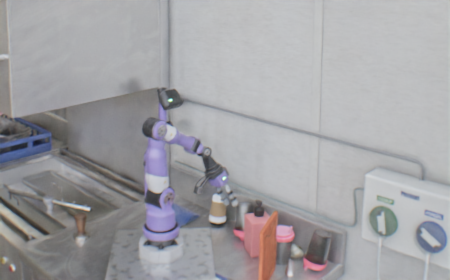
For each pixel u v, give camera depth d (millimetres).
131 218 2104
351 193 1754
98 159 2645
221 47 2106
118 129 2509
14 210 2324
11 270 1892
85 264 1769
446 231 1449
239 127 2071
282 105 1925
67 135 2895
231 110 2093
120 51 2111
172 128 1804
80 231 1932
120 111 2487
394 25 1617
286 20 1888
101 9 2035
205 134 2200
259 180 2021
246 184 2067
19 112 1825
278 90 1932
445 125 1526
